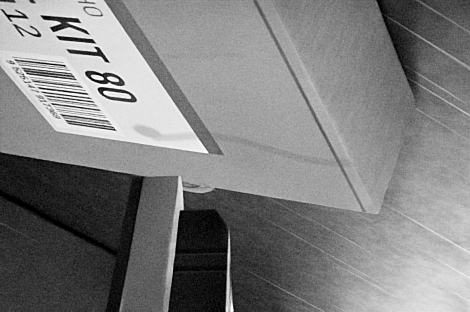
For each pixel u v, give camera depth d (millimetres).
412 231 363
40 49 267
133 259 136
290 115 249
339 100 248
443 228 353
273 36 223
